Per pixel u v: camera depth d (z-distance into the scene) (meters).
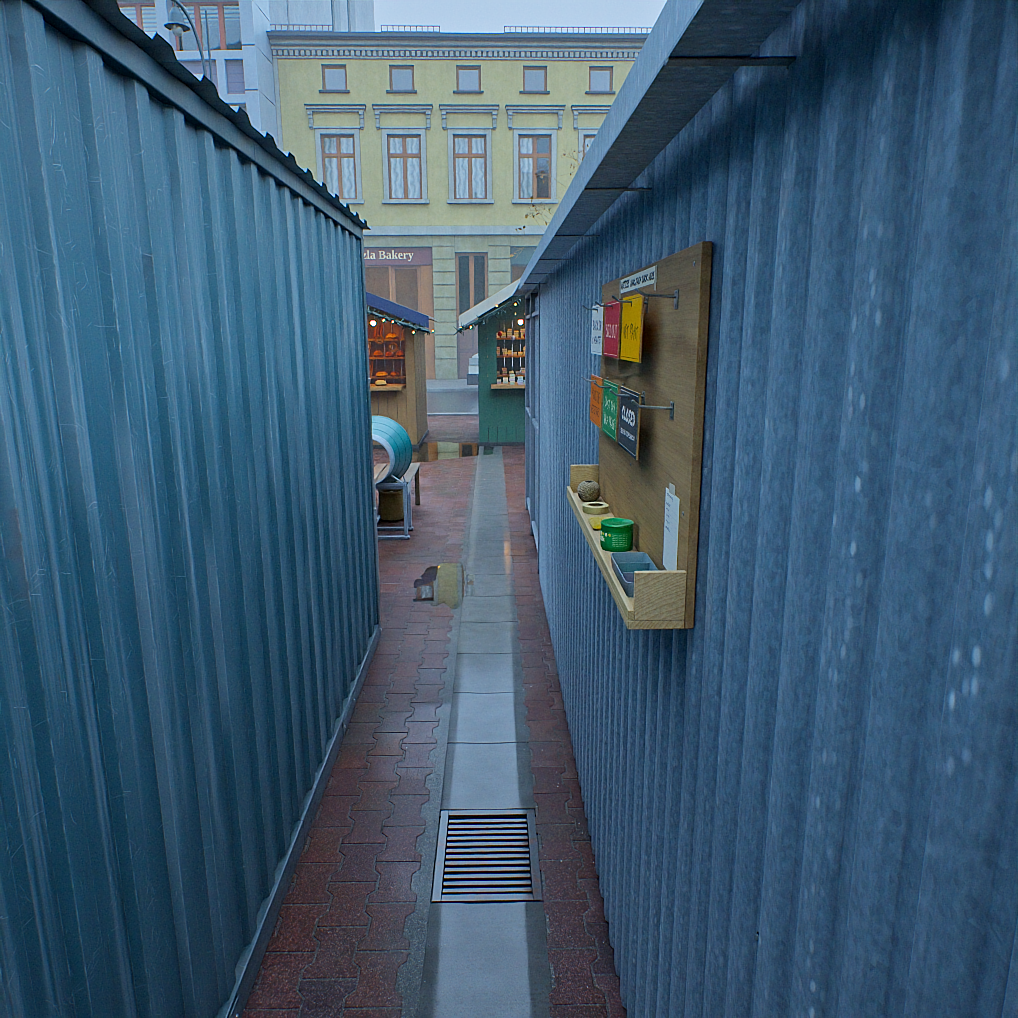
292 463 2.727
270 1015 2.097
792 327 0.883
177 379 1.778
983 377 0.552
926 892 0.609
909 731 0.647
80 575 1.350
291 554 2.744
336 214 3.495
